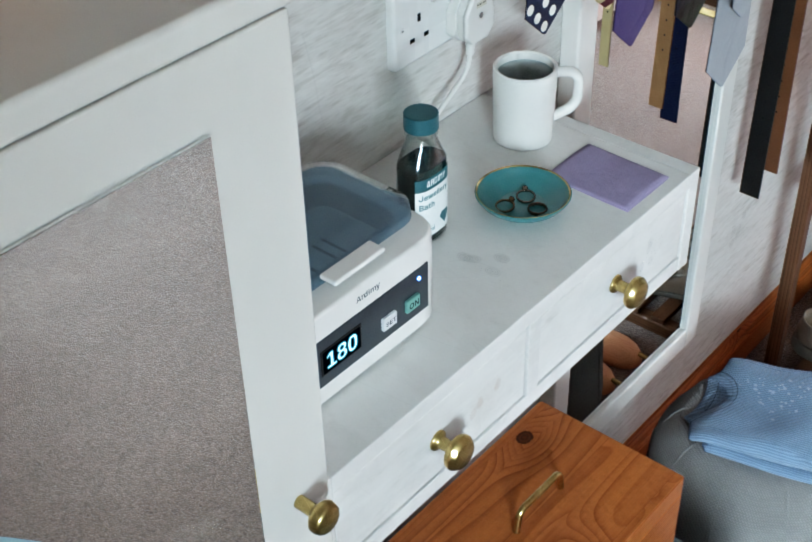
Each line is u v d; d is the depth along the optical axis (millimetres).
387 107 1323
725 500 1863
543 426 1628
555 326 1204
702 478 1886
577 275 1193
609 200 1275
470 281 1180
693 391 2012
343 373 1043
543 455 1588
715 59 1240
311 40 1189
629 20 1303
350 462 1002
